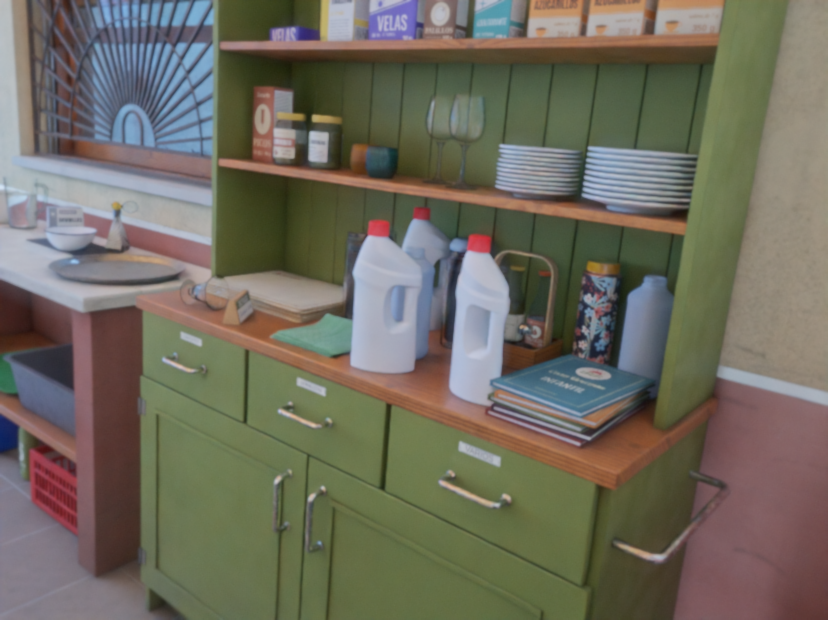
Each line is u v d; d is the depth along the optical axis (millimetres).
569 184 1358
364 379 1332
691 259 1137
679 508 1370
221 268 1938
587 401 1148
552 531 1118
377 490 1349
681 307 1157
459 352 1267
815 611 1334
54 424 2316
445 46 1379
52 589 2058
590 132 1465
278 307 1690
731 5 1056
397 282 1330
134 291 2002
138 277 2139
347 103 1869
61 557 2203
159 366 1769
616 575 1160
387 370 1370
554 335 1577
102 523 2099
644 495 1189
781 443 1330
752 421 1357
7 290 3130
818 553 1317
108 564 2144
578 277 1523
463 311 1249
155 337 1763
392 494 1334
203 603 1780
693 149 1344
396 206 1811
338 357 1443
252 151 1938
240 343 1551
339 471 1409
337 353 1444
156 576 1908
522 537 1155
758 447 1356
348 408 1369
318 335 1547
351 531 1409
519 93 1554
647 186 1194
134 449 2129
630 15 1211
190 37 2365
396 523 1329
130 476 2138
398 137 1779
